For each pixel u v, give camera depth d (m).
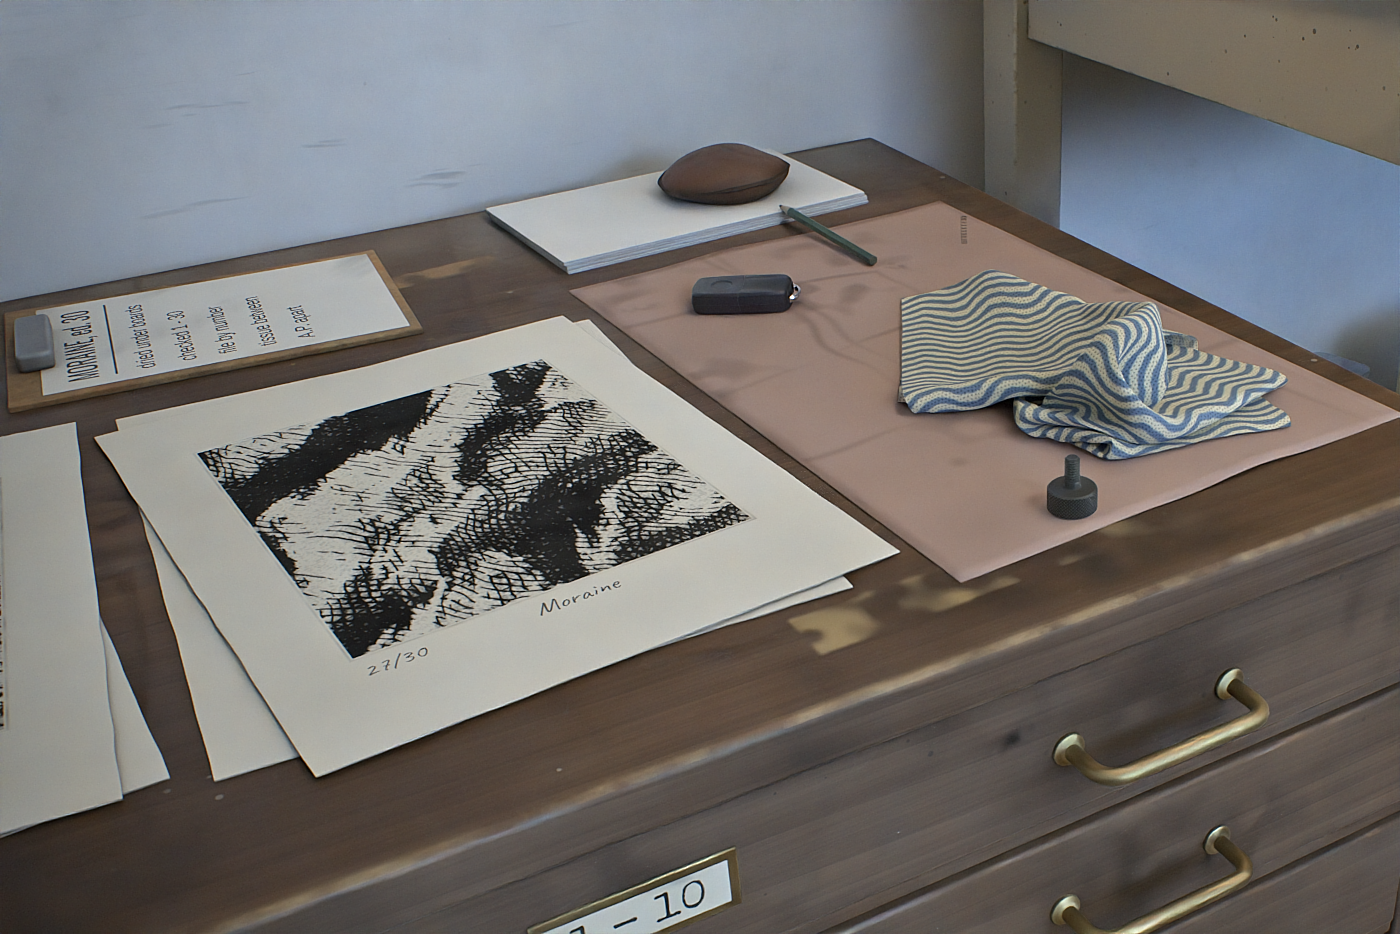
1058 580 0.756
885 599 0.744
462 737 0.659
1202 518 0.804
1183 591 0.758
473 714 0.666
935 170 1.298
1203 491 0.828
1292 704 0.863
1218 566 0.767
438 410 0.919
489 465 0.859
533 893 0.646
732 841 0.691
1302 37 1.067
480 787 0.631
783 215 1.192
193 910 0.574
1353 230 1.785
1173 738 0.821
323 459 0.868
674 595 0.744
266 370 0.979
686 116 1.316
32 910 0.575
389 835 0.607
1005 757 0.760
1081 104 1.518
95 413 0.931
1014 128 1.371
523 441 0.883
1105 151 1.557
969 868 0.790
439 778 0.636
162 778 0.637
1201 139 1.614
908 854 0.753
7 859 0.599
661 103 1.300
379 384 0.951
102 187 1.113
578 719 0.668
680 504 0.818
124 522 0.819
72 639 0.720
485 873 0.615
